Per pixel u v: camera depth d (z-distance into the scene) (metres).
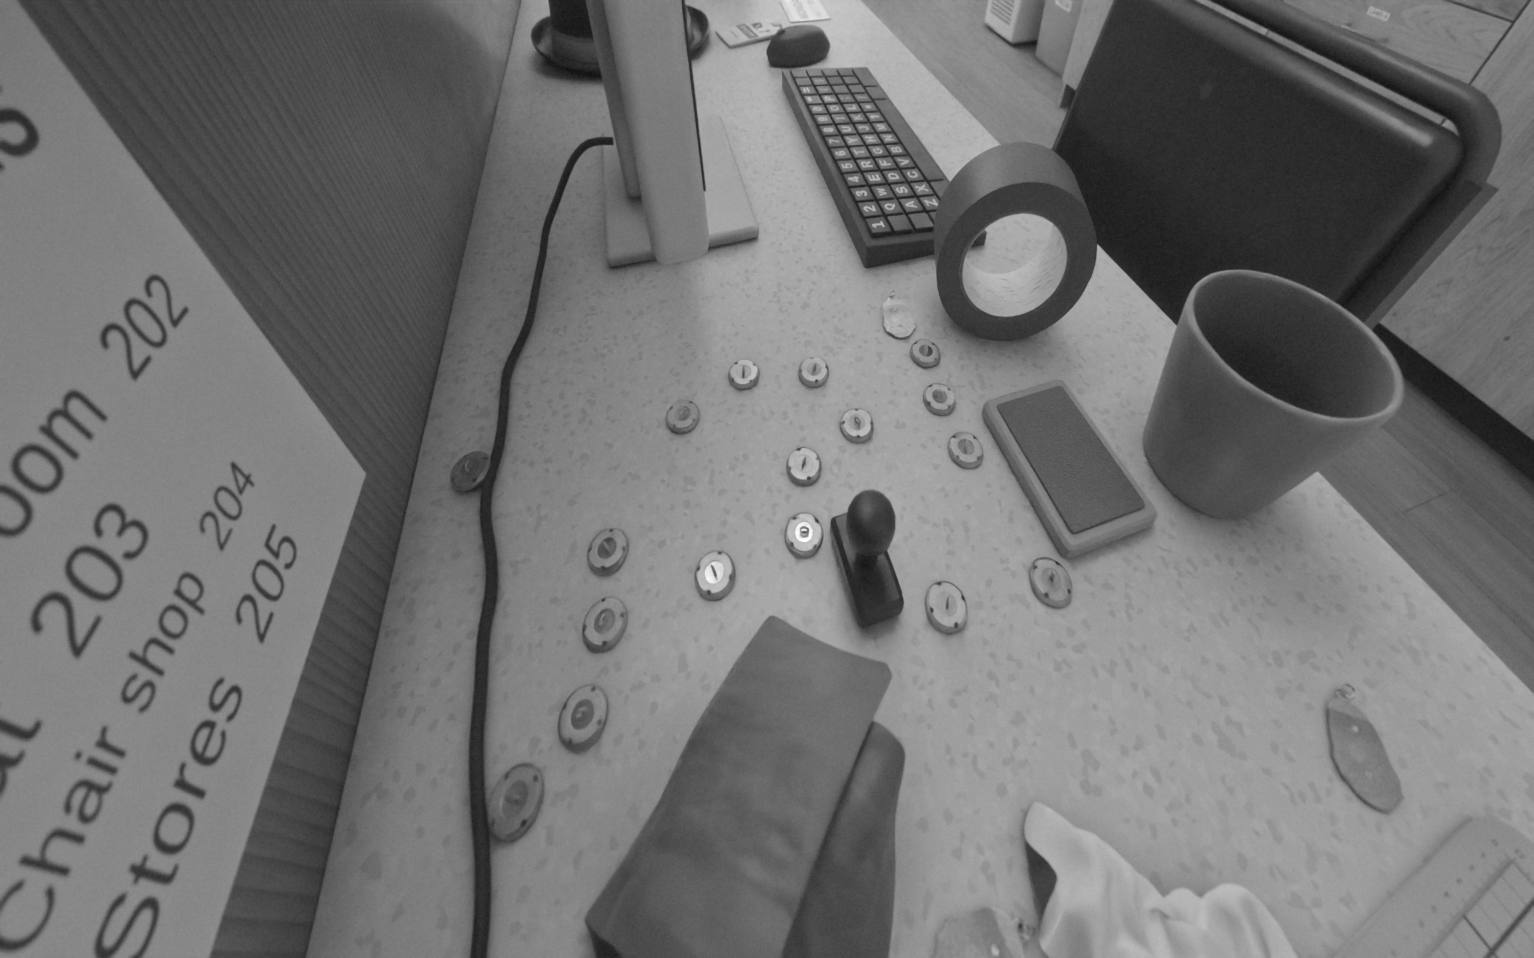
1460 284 1.301
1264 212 0.483
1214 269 0.528
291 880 0.218
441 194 0.476
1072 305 0.410
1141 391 0.409
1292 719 0.274
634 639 0.294
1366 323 0.438
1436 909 0.228
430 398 0.396
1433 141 0.381
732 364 0.421
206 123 0.238
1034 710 0.275
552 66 0.774
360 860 0.236
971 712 0.274
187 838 0.181
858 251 0.508
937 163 0.616
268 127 0.276
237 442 0.226
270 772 0.217
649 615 0.302
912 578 0.317
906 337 0.441
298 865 0.222
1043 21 2.782
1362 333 0.307
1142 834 0.245
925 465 0.365
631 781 0.255
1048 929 0.224
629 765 0.259
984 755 0.263
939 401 0.395
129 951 0.160
